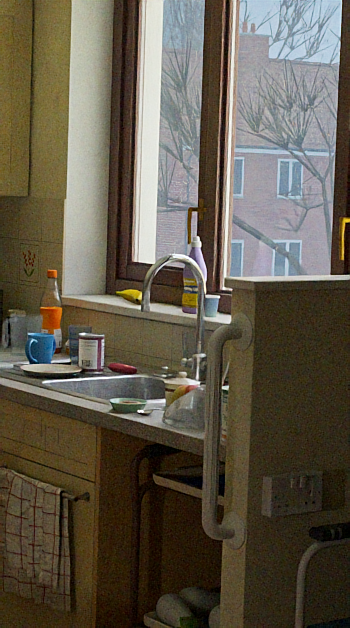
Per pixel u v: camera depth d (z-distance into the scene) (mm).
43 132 5103
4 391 4137
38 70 5117
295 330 3249
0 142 5101
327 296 3293
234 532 3237
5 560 4129
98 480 3800
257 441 3218
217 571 4046
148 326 4628
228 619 3281
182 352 4491
